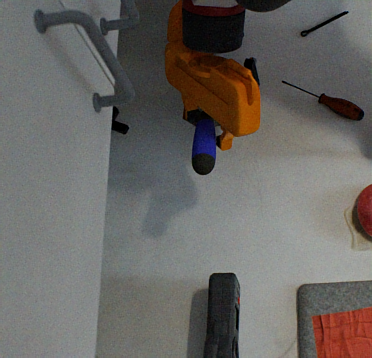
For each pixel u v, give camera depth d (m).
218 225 0.957
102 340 0.938
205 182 0.994
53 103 0.485
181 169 1.017
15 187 0.414
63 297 0.474
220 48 0.786
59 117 0.495
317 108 0.986
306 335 0.836
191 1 0.763
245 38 1.084
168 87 1.091
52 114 0.482
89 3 0.583
